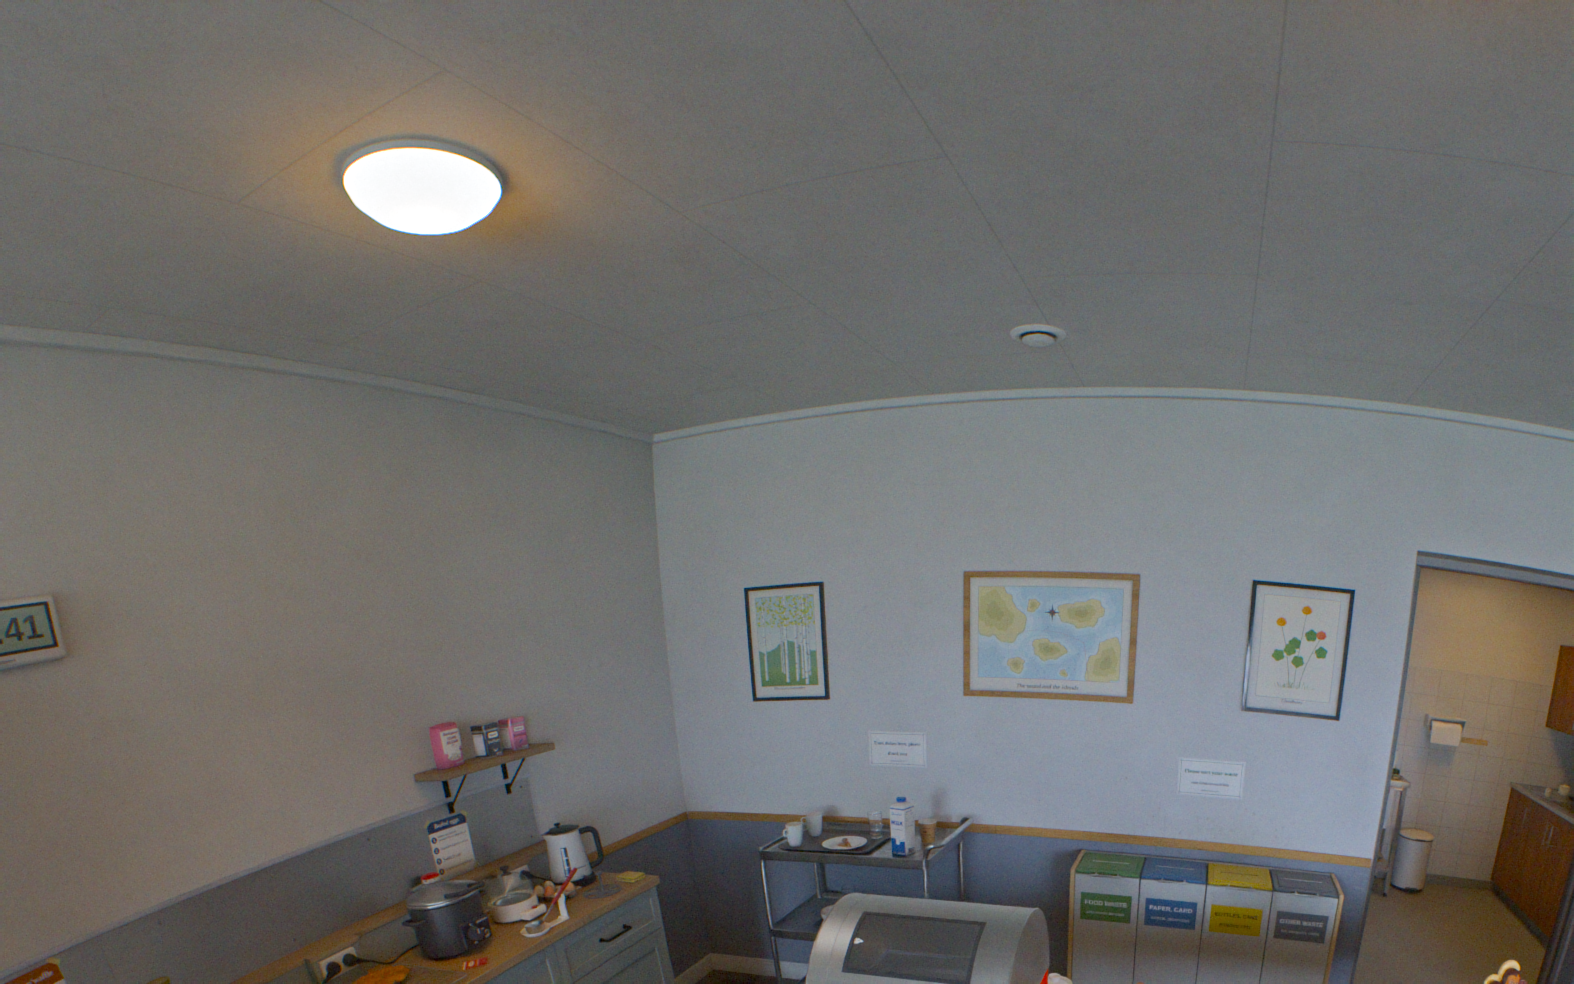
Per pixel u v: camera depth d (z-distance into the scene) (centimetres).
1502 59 62.7
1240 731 295.8
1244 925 301.1
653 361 188.8
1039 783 320.5
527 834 256.3
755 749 335.2
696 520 289.9
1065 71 77.7
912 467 268.8
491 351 156.2
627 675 297.0
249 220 70.2
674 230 115.6
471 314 131.9
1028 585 283.1
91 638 100.9
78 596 95.7
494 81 61.6
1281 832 311.2
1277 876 304.0
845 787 336.4
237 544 129.6
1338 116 82.8
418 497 179.2
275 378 124.0
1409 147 87.5
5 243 44.9
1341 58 69.4
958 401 252.1
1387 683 276.2
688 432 269.1
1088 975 323.7
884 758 326.7
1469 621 480.6
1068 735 309.1
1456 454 232.6
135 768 117.5
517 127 72.9
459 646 210.0
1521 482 231.7
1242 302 161.3
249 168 58.9
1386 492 244.3
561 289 131.1
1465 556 248.7
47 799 98.3
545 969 214.3
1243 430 243.8
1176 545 267.7
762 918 376.0
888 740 322.7
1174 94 82.2
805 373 218.3
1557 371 169.3
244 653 139.5
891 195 112.9
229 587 130.9
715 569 299.1
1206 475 253.8
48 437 78.7
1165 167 103.3
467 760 219.7
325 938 176.2
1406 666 291.5
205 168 54.5
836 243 130.9
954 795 329.4
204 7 30.7
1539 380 179.1
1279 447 244.3
